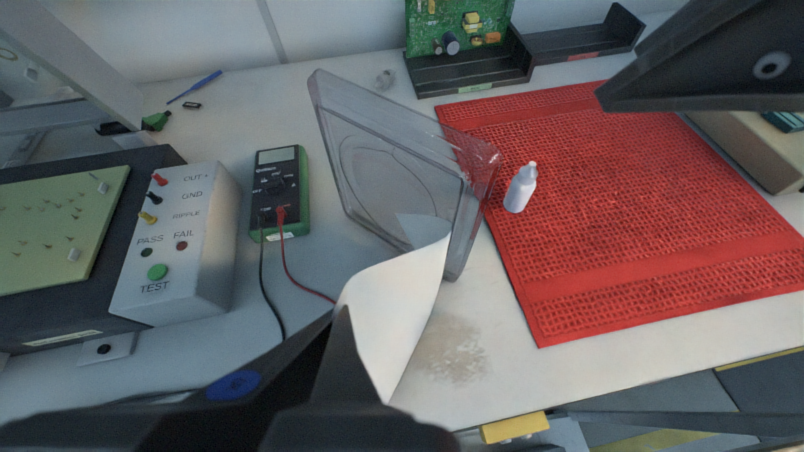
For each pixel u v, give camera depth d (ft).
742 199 1.476
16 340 1.073
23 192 1.339
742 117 1.547
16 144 1.851
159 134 1.864
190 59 2.156
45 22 1.041
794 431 1.259
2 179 1.429
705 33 0.264
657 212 1.450
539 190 1.540
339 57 2.265
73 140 1.856
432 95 1.967
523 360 1.132
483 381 1.099
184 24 1.978
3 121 1.348
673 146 1.675
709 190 1.510
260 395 0.226
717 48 0.280
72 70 1.106
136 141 1.495
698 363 1.110
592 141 1.710
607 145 1.689
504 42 2.188
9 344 1.088
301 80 2.123
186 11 1.923
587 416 2.783
